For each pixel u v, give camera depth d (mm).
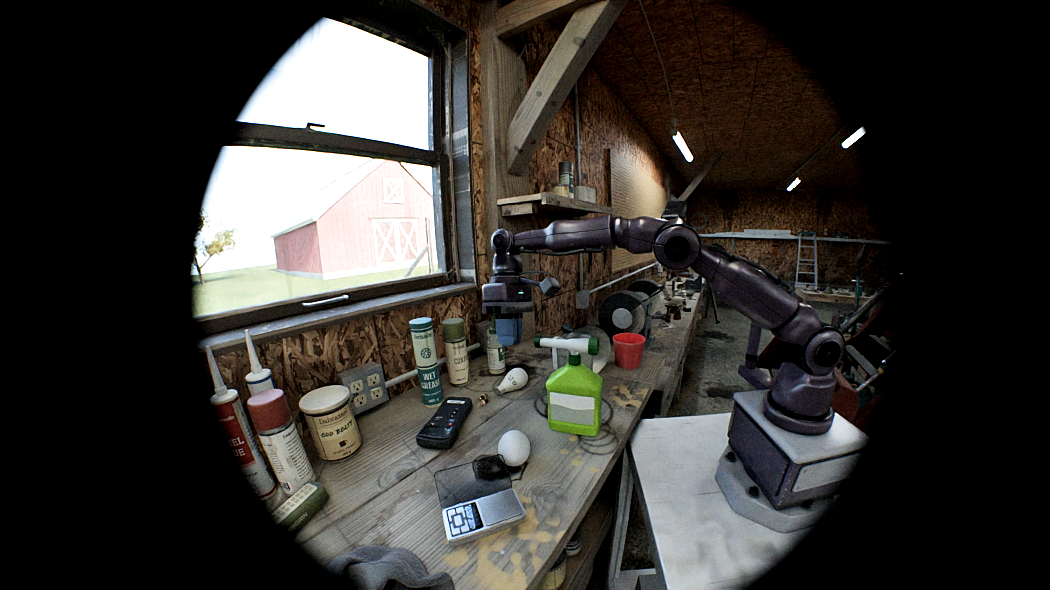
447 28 802
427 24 766
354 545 328
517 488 466
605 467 510
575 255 1686
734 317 4528
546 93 880
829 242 5502
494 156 970
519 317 535
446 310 927
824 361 365
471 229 988
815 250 5381
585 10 744
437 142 975
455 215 1020
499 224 1023
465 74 879
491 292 498
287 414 395
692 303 2441
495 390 815
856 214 5035
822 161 3336
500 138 981
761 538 361
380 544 338
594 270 1945
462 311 987
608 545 1126
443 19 754
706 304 4539
